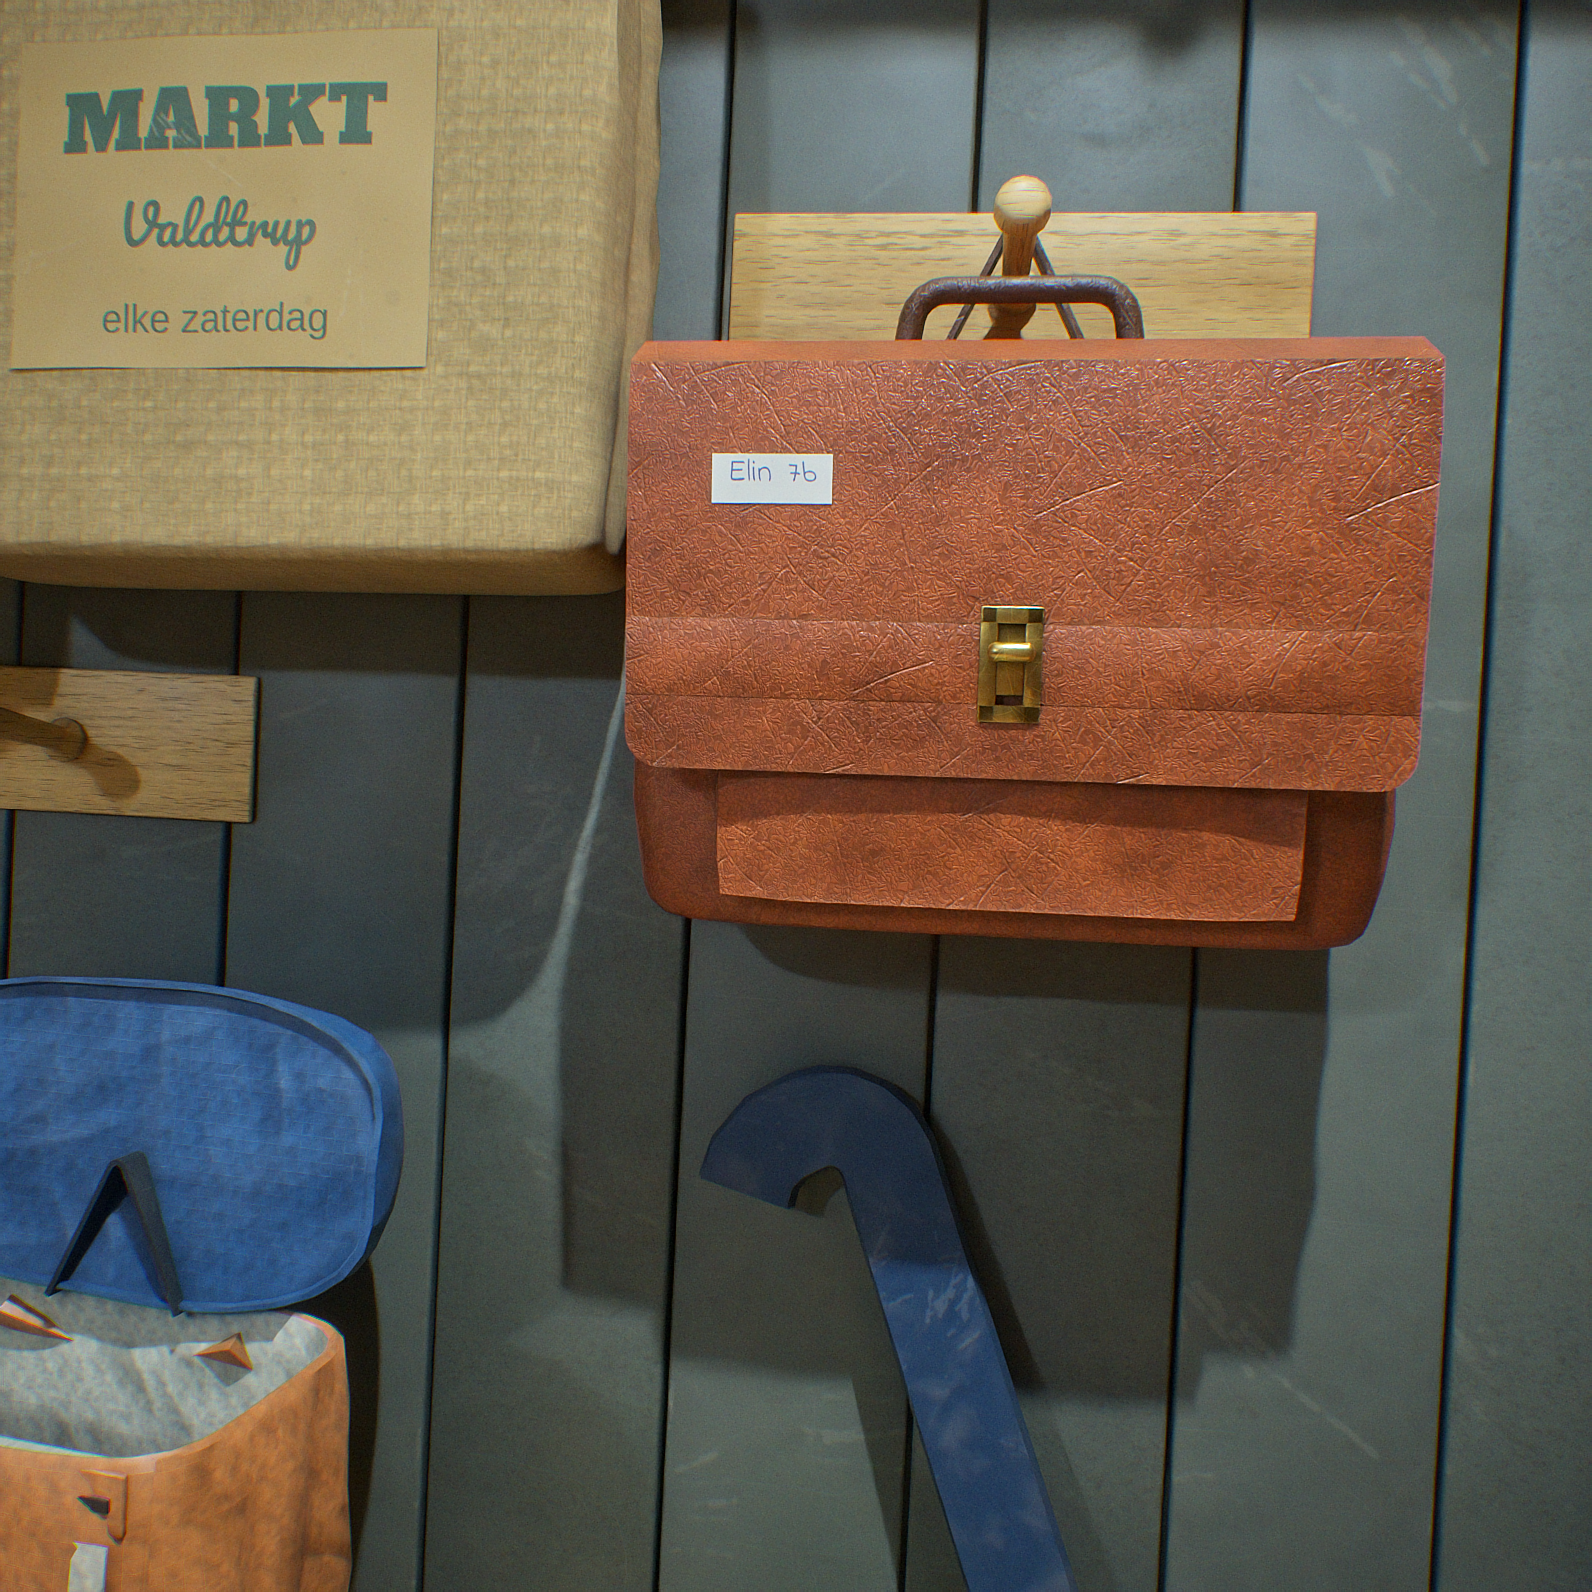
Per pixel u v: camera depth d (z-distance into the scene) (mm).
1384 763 534
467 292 593
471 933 719
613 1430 711
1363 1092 662
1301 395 526
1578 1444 650
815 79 693
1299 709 536
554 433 592
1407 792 658
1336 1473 665
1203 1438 673
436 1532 724
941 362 544
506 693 716
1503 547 652
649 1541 709
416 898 723
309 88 601
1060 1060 680
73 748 736
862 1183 665
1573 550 648
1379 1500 662
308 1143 618
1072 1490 681
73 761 743
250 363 604
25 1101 654
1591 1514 650
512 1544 719
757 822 577
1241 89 683
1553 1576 652
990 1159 685
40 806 746
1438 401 519
